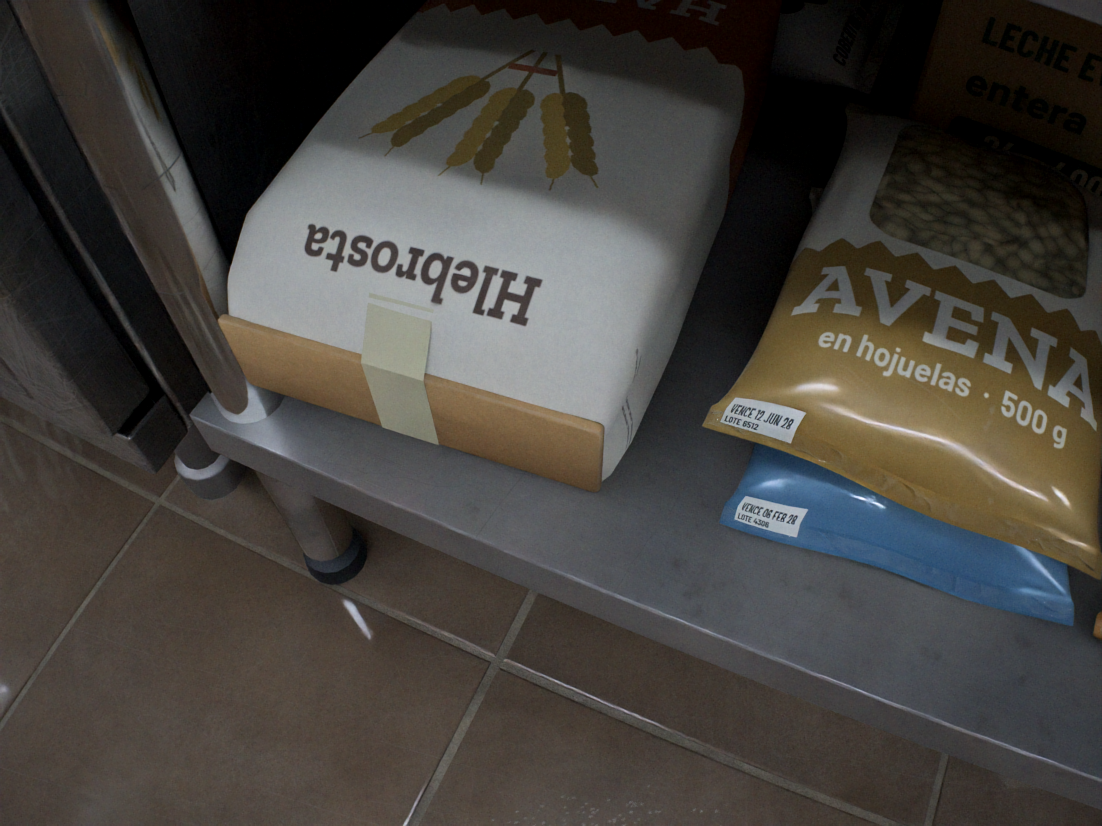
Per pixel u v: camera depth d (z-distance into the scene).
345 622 0.569
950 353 0.297
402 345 0.321
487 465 0.403
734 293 0.463
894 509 0.337
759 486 0.358
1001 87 0.431
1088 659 0.337
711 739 0.519
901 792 0.493
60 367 0.400
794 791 0.500
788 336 0.318
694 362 0.436
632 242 0.313
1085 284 0.320
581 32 0.391
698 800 0.497
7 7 0.293
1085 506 0.279
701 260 0.419
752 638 0.351
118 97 0.262
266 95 0.469
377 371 0.330
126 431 0.467
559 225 0.316
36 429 0.670
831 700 0.356
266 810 0.498
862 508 0.340
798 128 0.551
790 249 0.483
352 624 0.568
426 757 0.516
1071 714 0.324
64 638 0.563
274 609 0.575
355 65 0.538
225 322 0.345
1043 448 0.283
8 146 0.333
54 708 0.534
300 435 0.416
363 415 0.366
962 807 0.485
